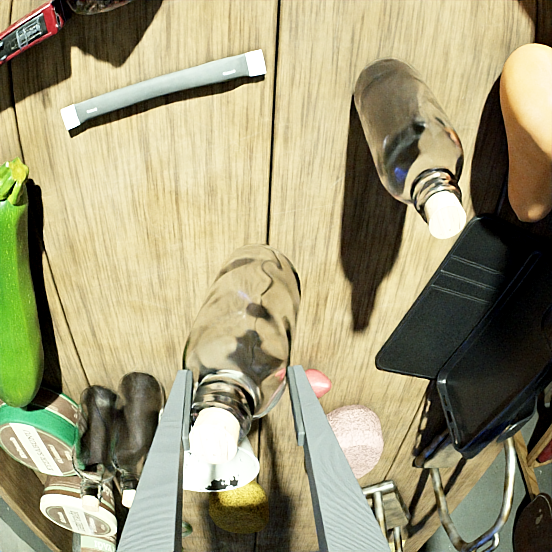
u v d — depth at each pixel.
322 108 0.262
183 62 0.240
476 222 0.315
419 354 0.402
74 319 0.360
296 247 0.326
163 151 0.274
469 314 0.373
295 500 0.591
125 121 0.260
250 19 0.227
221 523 0.537
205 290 0.347
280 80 0.251
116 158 0.274
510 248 0.331
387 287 0.354
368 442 0.426
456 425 0.393
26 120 0.250
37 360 0.336
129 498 0.341
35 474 0.546
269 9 0.224
